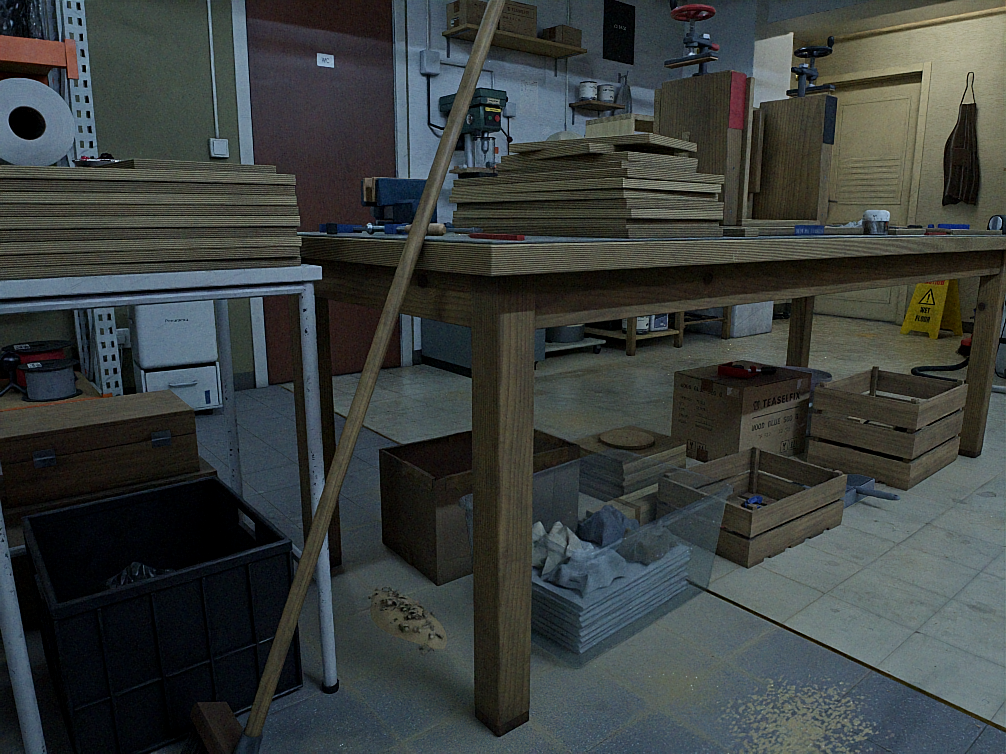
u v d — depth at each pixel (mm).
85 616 994
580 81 4524
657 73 4966
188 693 1114
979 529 1910
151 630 1060
